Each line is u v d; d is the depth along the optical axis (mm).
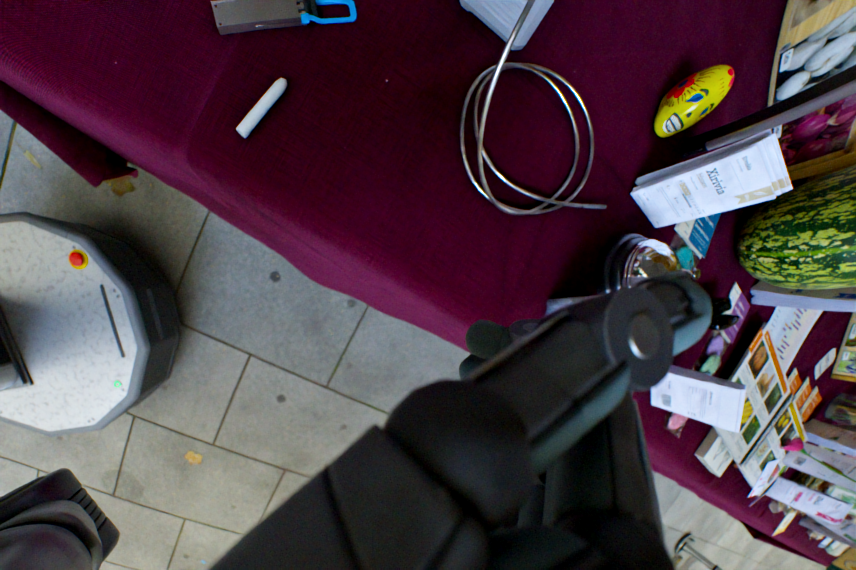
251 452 1072
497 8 203
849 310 328
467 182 264
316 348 1013
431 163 252
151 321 691
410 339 1083
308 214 244
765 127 235
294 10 185
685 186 259
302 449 1117
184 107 196
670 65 269
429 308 334
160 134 200
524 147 265
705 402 339
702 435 502
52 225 536
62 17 163
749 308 428
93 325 614
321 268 470
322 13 196
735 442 505
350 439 1151
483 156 255
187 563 1156
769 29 283
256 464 1091
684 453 501
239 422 1027
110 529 248
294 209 242
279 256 898
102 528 239
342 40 206
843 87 200
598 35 244
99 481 966
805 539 1005
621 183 300
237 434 1039
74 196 708
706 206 263
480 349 112
